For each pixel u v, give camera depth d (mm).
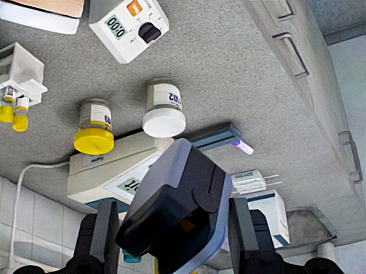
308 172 1065
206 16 606
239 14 605
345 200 1251
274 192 1129
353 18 1967
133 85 731
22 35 609
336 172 1077
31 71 635
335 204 1272
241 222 186
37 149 892
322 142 938
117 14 535
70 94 740
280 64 707
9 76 593
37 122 806
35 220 1045
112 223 186
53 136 852
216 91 760
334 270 158
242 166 1012
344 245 1685
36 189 1059
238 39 650
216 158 971
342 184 1146
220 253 1630
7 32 601
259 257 163
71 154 918
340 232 1524
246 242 175
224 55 680
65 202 1136
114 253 188
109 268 172
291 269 167
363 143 1799
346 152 1497
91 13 538
